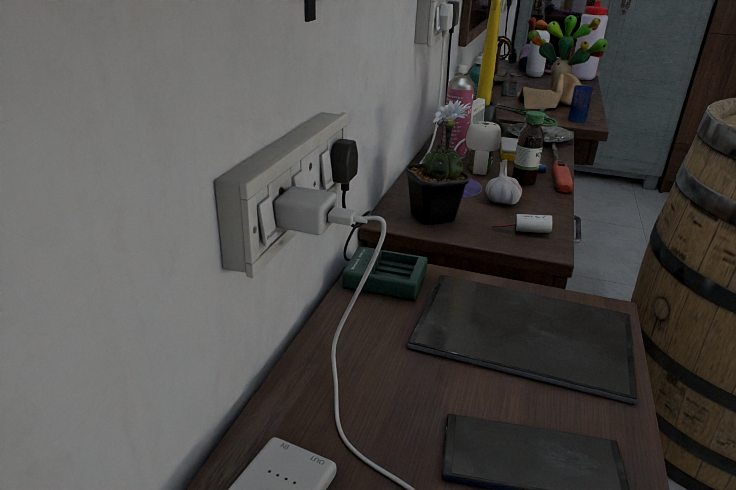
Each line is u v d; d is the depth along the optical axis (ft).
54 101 0.950
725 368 4.025
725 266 3.891
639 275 4.941
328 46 2.050
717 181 3.942
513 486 1.540
